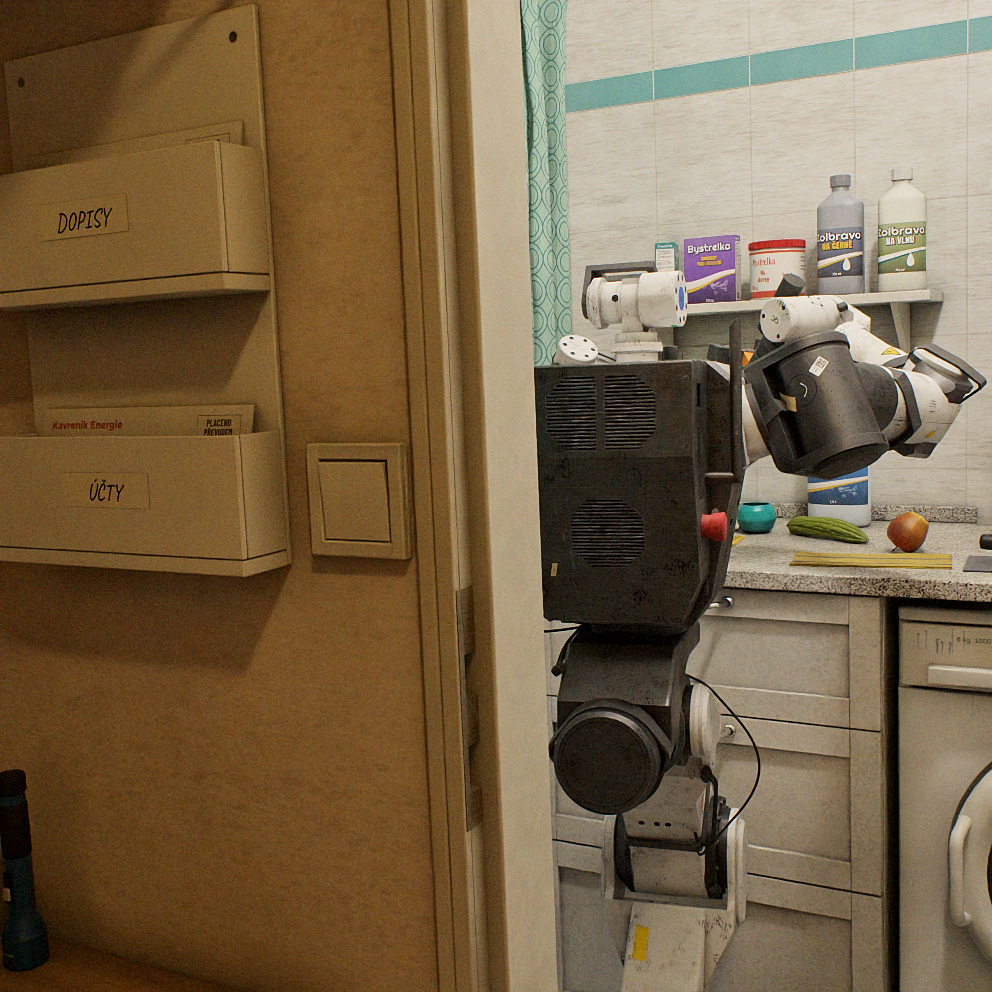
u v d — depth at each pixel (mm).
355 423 855
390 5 787
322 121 837
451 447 811
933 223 2233
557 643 2074
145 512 888
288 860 937
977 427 2240
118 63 913
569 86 2546
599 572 1333
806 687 1871
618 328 2561
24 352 1010
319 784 912
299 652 906
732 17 2365
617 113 2503
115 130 923
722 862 1666
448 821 844
